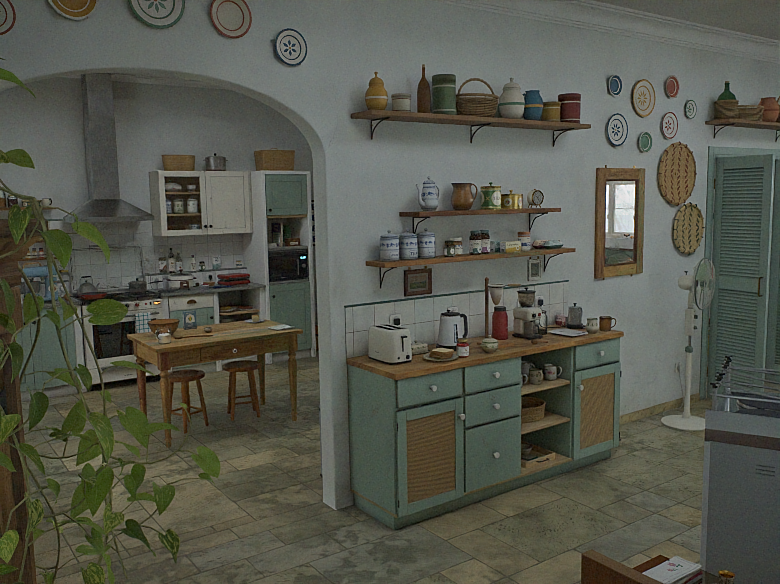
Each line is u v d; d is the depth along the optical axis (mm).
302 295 8334
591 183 5332
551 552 3732
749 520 2842
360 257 4228
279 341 5866
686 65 5861
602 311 5543
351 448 4273
